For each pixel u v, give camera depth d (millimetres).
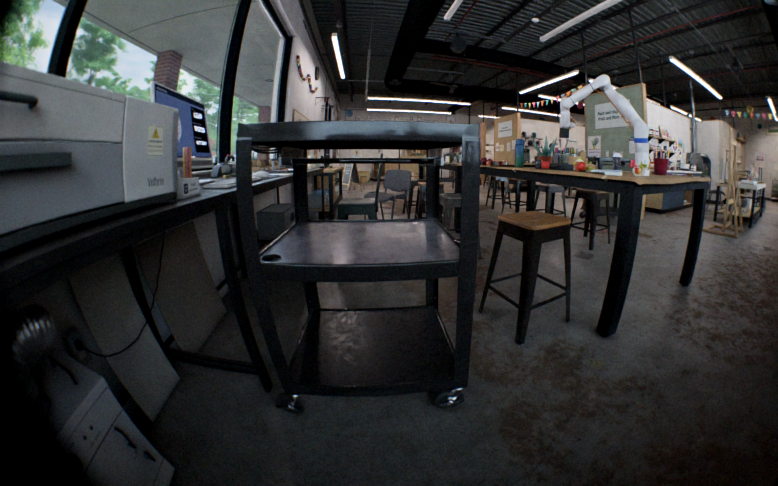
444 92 7930
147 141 339
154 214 338
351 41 5903
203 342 859
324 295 1670
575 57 6399
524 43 5991
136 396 272
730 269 1522
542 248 2796
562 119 1723
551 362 1040
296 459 453
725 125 4813
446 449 599
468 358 774
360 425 677
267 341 613
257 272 598
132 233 264
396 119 11869
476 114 12999
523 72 6616
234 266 716
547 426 663
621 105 1423
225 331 1022
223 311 1168
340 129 633
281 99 3180
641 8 3386
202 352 793
